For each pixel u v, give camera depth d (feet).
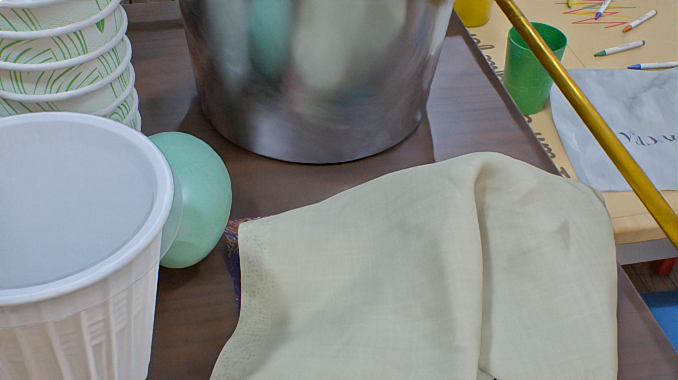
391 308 1.281
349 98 1.532
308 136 1.590
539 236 1.309
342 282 1.359
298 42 1.431
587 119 1.573
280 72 1.485
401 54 1.509
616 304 1.352
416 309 1.259
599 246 1.381
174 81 1.849
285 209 1.553
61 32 1.258
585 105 1.592
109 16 1.333
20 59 1.278
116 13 1.358
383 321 1.270
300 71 1.477
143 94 1.807
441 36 1.601
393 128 1.653
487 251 1.339
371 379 1.202
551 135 3.518
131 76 1.461
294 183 1.609
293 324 1.324
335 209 1.451
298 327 1.312
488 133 1.756
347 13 1.392
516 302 1.290
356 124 1.586
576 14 4.303
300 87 1.503
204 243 1.337
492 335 1.263
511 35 3.541
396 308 1.278
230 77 1.548
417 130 1.753
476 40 4.068
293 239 1.388
